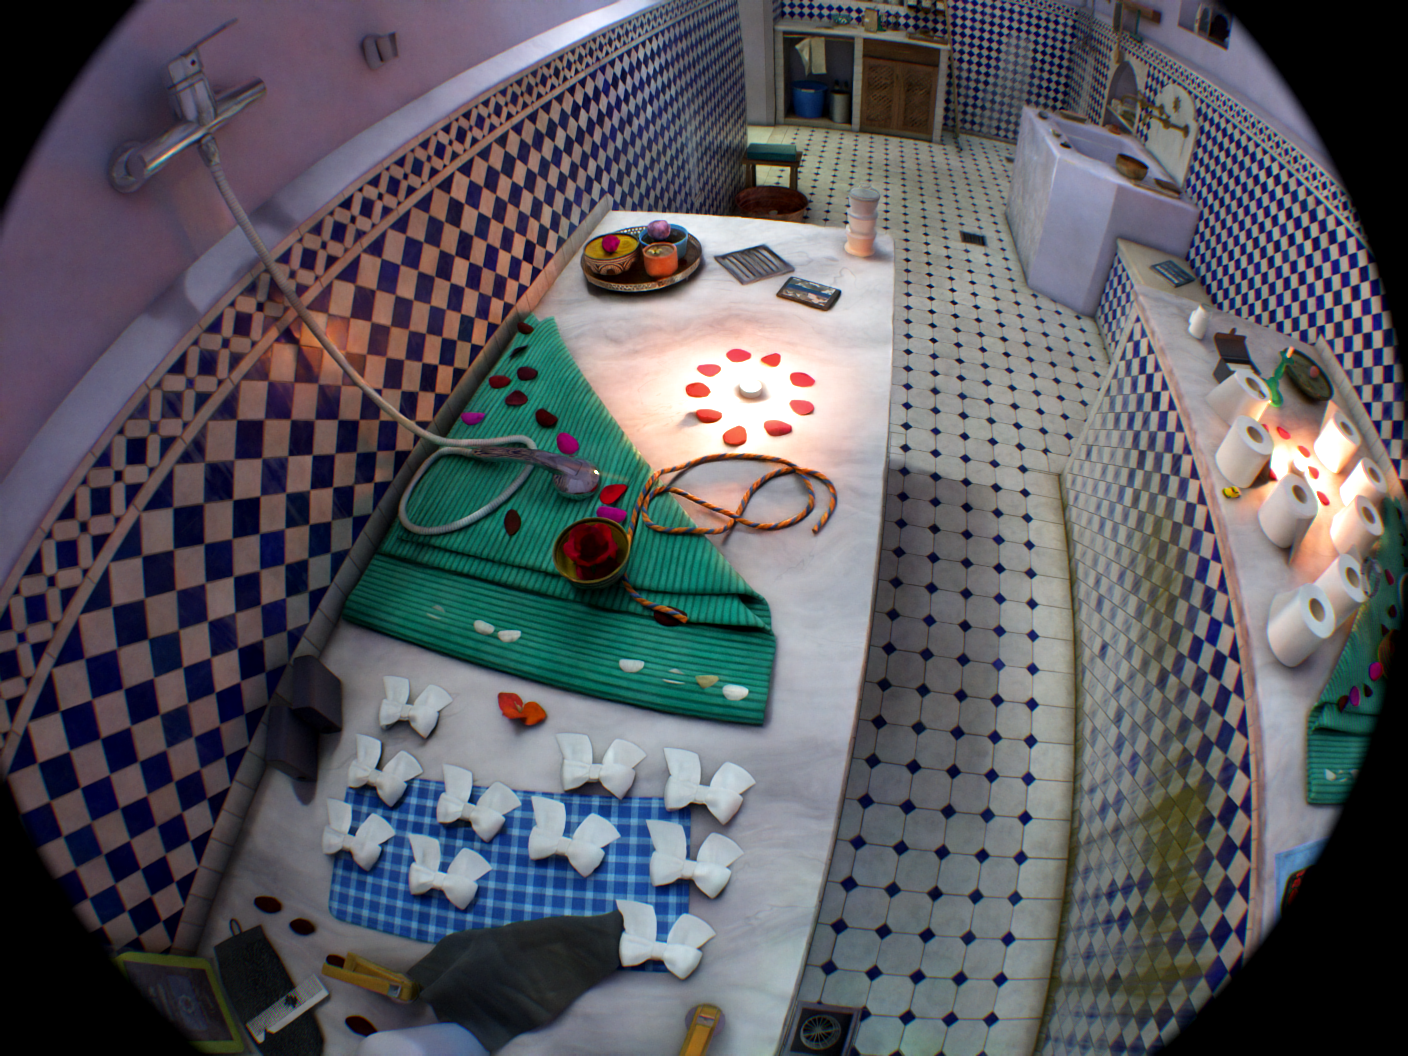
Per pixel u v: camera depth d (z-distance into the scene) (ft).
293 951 1.922
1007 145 13.288
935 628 5.559
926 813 4.505
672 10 6.074
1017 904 3.868
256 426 2.333
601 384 3.999
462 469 3.515
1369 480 2.588
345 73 2.402
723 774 2.450
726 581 2.904
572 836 2.316
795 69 13.801
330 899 2.099
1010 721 4.895
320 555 2.863
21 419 1.292
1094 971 2.848
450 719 2.672
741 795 2.398
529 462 3.317
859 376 3.889
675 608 2.890
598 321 4.437
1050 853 4.085
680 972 1.889
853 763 4.860
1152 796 3.118
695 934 2.027
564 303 4.626
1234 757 2.355
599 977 1.899
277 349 2.369
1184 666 3.201
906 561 6.041
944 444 6.958
